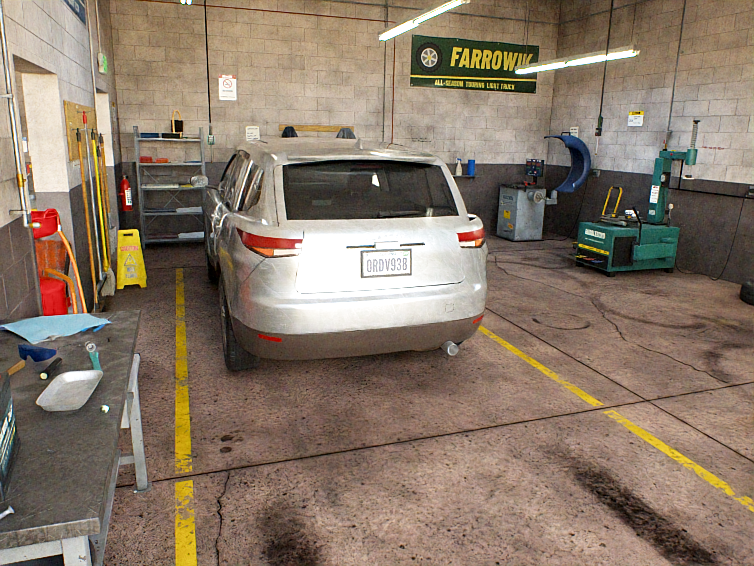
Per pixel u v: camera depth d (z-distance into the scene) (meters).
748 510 2.624
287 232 3.247
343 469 2.897
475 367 4.225
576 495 2.722
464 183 9.979
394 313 3.423
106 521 2.143
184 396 3.648
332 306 3.298
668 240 7.109
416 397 3.718
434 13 5.854
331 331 3.332
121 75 7.842
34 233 3.141
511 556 2.313
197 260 7.501
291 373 4.043
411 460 2.992
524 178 10.353
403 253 3.397
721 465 2.994
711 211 7.211
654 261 7.299
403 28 6.690
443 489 2.750
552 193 9.393
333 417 3.429
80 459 1.371
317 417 3.424
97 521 1.168
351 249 3.310
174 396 3.645
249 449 3.057
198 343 4.569
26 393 1.705
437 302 3.519
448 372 4.125
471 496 2.700
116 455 2.584
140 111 8.030
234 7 8.066
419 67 9.205
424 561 2.276
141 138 7.741
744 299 6.078
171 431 3.218
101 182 5.409
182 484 2.735
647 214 8.230
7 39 2.807
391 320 3.427
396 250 3.376
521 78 9.839
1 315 2.489
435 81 9.349
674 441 3.231
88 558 1.218
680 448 3.158
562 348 4.649
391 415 3.471
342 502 2.634
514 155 10.170
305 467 2.905
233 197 4.322
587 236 7.422
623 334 5.017
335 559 2.275
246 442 3.125
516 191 9.224
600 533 2.458
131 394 2.112
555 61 7.544
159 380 3.873
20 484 1.266
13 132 2.623
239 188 4.101
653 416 3.524
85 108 5.017
